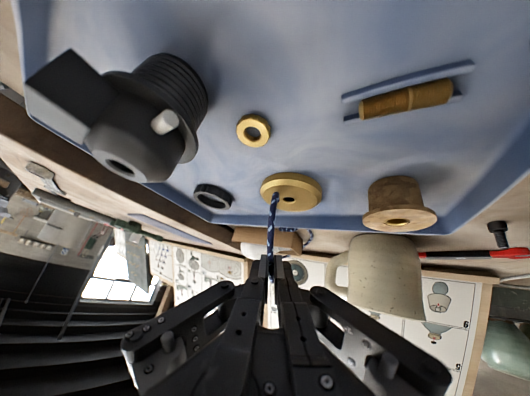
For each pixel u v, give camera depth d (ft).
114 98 0.173
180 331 0.225
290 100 0.251
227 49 0.207
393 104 0.190
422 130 0.231
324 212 0.579
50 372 5.705
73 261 11.566
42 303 9.850
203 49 0.212
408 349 0.167
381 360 0.165
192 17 0.180
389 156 0.294
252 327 0.198
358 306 0.572
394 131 0.248
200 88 0.250
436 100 0.168
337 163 0.349
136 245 3.125
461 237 0.494
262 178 0.481
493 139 0.200
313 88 0.226
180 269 2.244
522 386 5.285
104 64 0.259
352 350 0.210
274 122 0.297
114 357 7.868
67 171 0.528
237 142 0.370
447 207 0.368
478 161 0.240
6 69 0.303
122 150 0.176
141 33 0.206
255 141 0.330
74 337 8.722
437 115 0.205
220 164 0.469
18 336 6.813
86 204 1.262
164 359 0.192
